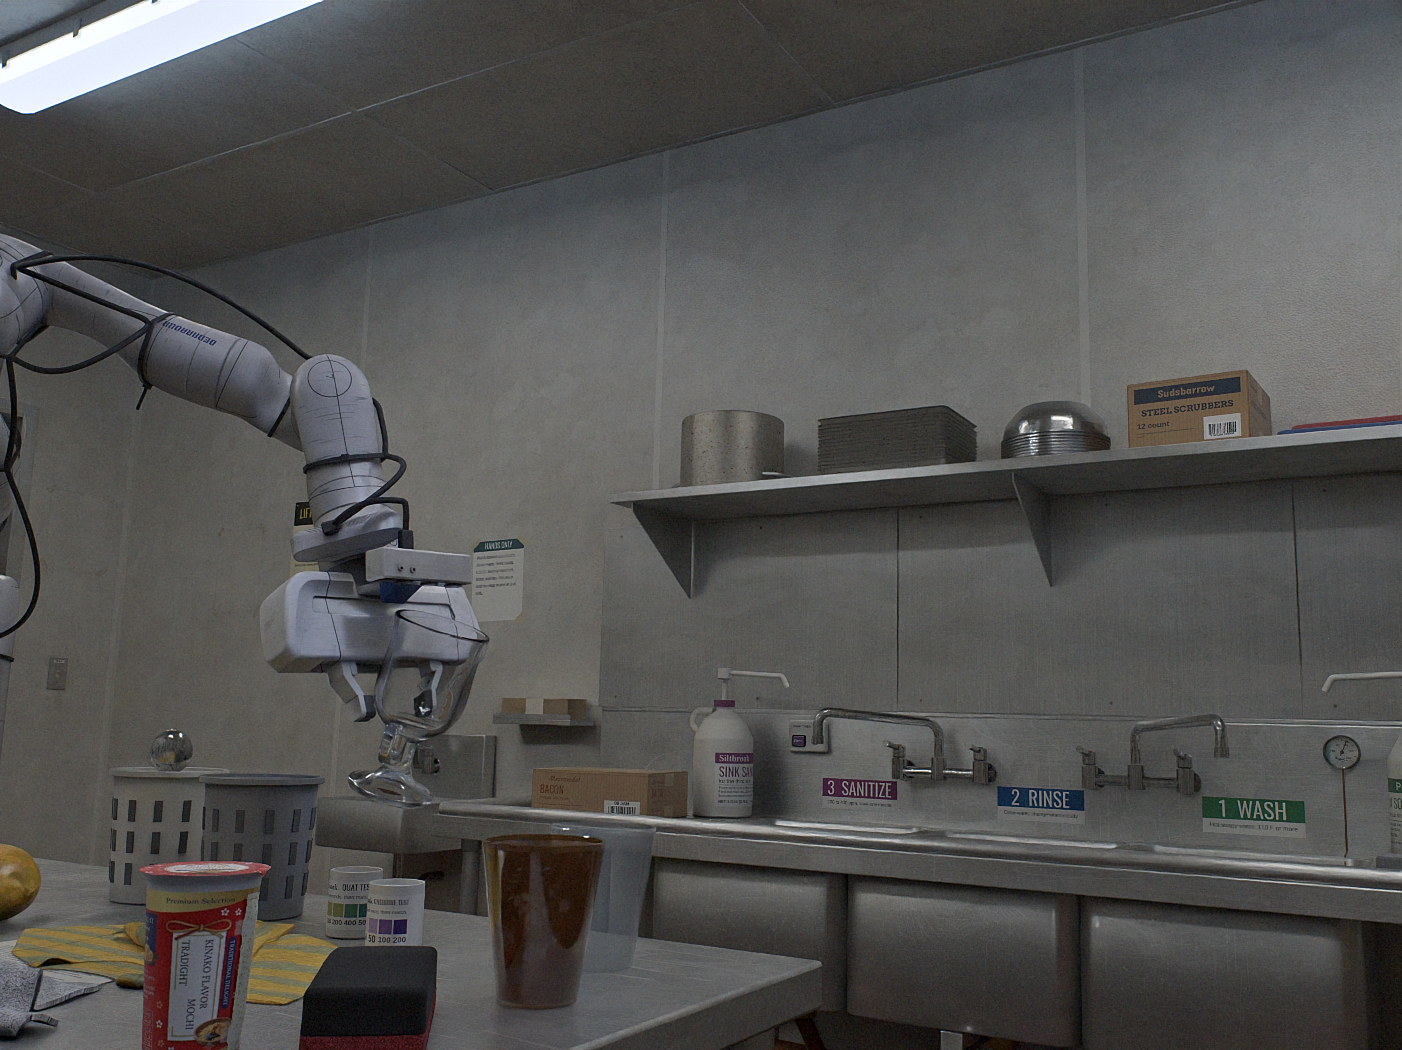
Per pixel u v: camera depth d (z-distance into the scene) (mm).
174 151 3782
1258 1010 1992
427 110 3485
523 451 3795
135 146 3755
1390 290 2633
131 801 1271
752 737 3102
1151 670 2763
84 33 3017
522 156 3753
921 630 3052
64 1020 788
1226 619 2699
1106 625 2827
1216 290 2816
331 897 1109
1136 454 2519
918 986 2278
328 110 3498
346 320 4290
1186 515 2774
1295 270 2736
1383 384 2613
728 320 3481
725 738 3038
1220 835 2614
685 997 900
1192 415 2517
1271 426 2714
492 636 3750
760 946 2451
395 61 3227
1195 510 2765
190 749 1295
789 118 3467
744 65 3202
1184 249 2866
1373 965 2176
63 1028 768
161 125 3616
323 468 1072
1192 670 2719
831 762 3088
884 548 3134
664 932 2566
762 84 3295
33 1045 728
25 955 973
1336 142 2731
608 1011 850
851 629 3148
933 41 3069
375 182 3963
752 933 2464
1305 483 2659
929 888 2295
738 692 3287
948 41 3068
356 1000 717
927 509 3091
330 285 4359
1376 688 2534
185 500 4595
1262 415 2573
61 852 4453
